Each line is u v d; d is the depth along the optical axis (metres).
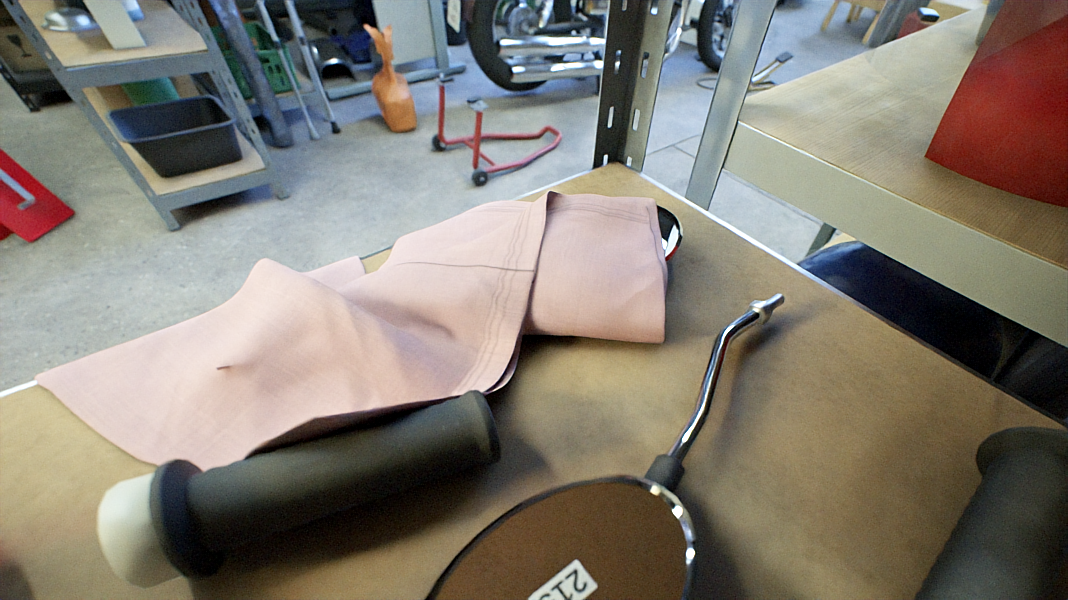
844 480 0.233
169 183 1.749
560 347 0.276
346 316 0.238
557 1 2.470
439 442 0.195
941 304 0.528
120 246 1.709
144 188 1.652
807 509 0.222
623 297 0.270
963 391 0.276
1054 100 0.319
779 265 0.341
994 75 0.335
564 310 0.266
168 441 0.219
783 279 0.331
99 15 1.425
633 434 0.242
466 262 0.280
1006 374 0.839
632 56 0.370
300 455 0.180
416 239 0.326
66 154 2.048
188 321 0.270
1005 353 0.860
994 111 0.345
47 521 0.196
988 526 0.189
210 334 0.259
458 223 0.341
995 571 0.174
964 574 0.177
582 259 0.281
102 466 0.212
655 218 0.323
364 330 0.238
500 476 0.222
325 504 0.182
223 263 1.693
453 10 2.345
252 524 0.172
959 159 0.379
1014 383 0.747
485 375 0.251
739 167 0.445
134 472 0.211
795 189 0.415
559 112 2.679
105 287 1.577
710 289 0.318
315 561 0.193
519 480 0.222
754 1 0.365
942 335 0.528
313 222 1.880
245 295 0.271
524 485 0.220
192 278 1.633
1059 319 0.323
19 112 2.232
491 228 0.340
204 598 0.182
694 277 0.325
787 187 0.419
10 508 0.199
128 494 0.160
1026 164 0.350
